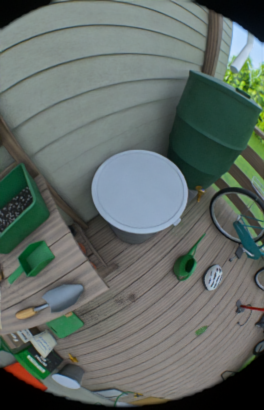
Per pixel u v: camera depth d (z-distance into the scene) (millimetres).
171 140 823
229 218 1203
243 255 978
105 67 338
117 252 1119
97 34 187
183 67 491
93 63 300
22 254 292
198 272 980
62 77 287
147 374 394
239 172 912
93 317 824
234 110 341
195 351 506
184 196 612
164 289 940
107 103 496
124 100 532
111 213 589
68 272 311
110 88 440
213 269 896
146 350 616
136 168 703
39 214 334
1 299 229
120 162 726
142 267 1049
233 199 1127
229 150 517
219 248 1063
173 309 835
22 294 259
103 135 636
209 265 997
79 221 1025
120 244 1153
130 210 593
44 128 403
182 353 529
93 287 292
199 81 373
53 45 157
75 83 335
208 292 866
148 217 575
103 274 398
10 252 324
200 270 987
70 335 697
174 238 1156
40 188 441
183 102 549
